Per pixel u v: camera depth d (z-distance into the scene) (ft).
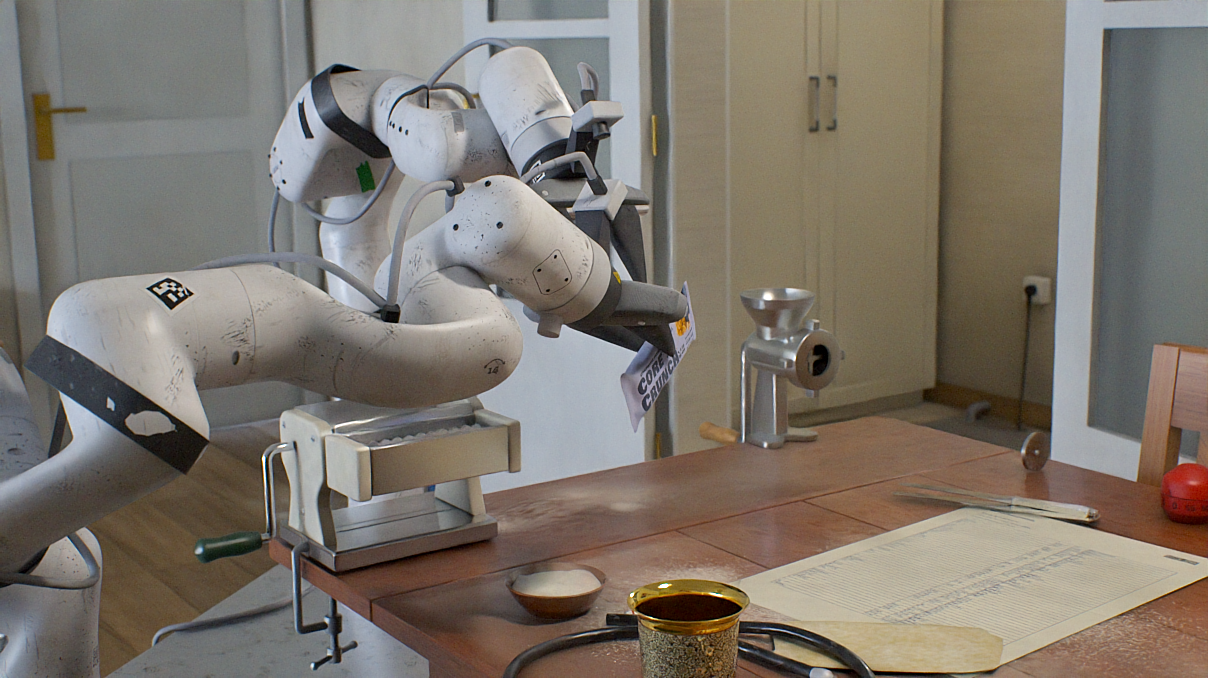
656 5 11.994
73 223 16.169
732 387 16.224
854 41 16.477
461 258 3.962
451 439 5.132
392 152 5.388
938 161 17.410
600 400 12.596
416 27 15.266
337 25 16.704
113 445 3.320
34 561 4.094
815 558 5.248
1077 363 8.686
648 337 4.459
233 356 3.599
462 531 5.430
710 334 12.536
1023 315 16.878
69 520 3.424
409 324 3.716
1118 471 8.450
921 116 17.175
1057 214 16.341
